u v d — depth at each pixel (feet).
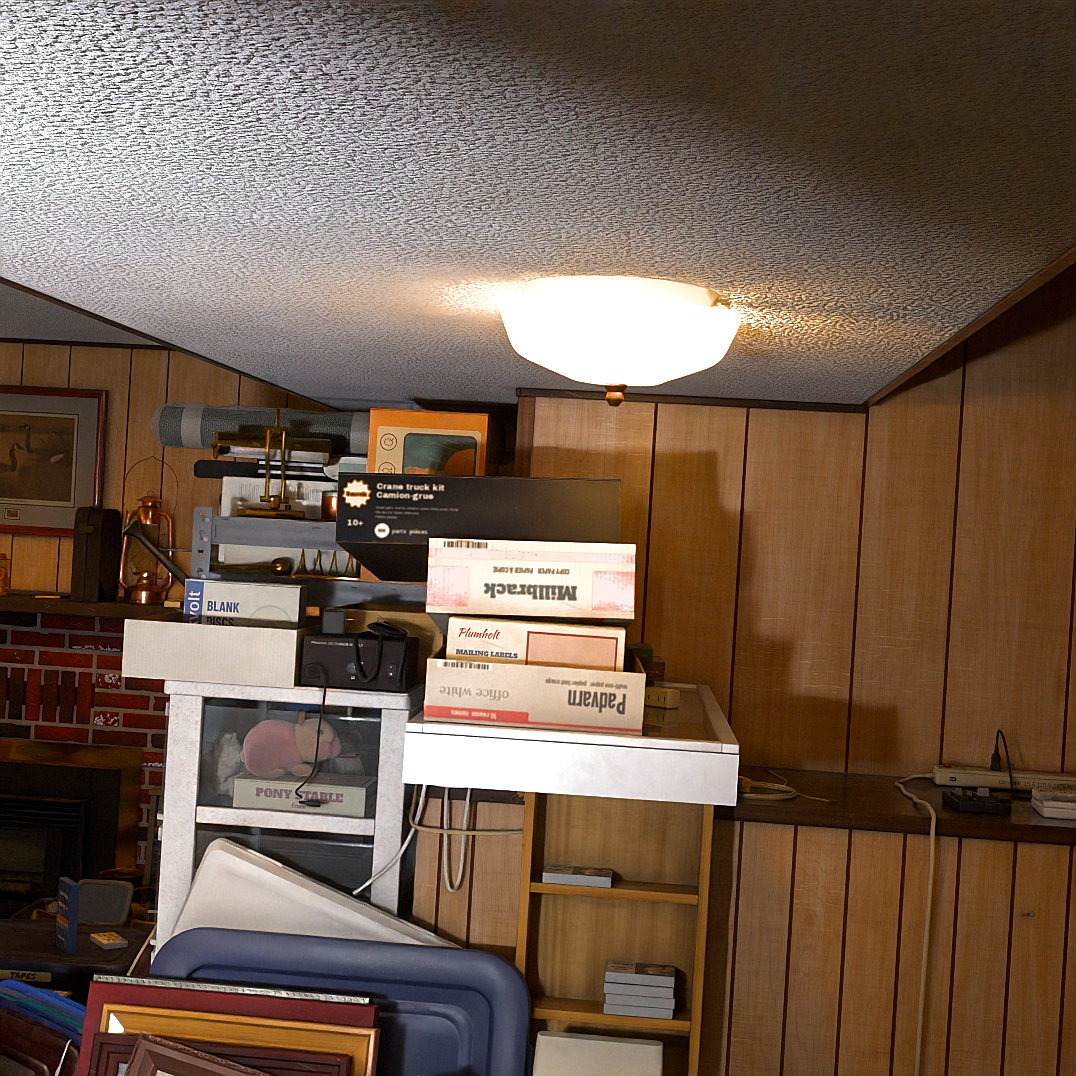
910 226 4.493
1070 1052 8.452
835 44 2.919
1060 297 9.899
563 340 5.684
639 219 4.619
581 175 4.100
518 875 8.716
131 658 8.812
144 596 18.248
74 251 5.803
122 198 4.761
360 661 8.752
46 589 18.915
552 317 5.668
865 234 4.643
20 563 18.943
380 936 8.391
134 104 3.649
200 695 8.779
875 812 8.538
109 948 14.594
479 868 8.736
